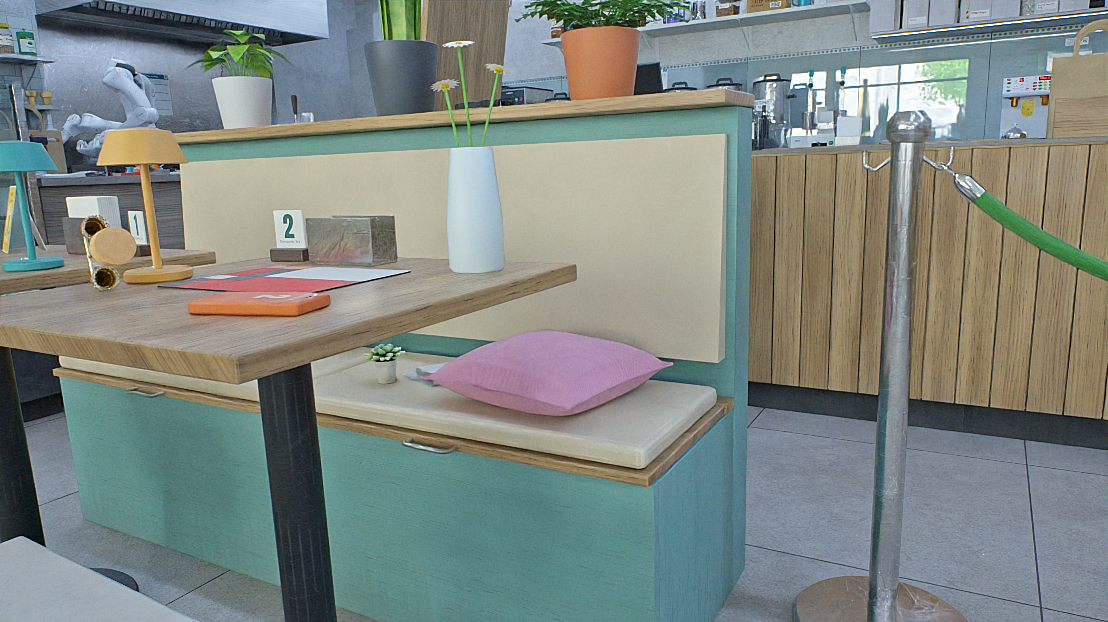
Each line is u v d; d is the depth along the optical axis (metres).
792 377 2.662
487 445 1.299
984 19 4.465
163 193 3.280
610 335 1.575
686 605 1.336
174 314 0.820
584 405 1.263
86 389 1.909
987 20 4.475
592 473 1.192
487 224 1.052
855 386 2.562
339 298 0.887
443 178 1.737
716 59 5.723
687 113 1.452
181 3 5.145
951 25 4.568
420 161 1.764
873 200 2.427
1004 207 1.203
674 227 1.479
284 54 6.794
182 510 1.800
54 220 2.905
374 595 1.521
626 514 1.193
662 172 1.478
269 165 2.012
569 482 1.236
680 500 1.271
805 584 1.607
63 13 5.077
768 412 2.705
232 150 2.095
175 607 1.605
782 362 2.669
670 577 1.253
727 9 5.319
